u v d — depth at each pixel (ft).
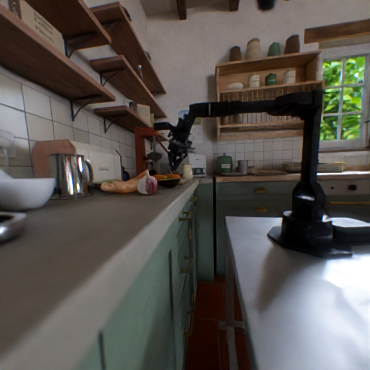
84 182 1.418
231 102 1.453
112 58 2.806
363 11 4.854
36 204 0.936
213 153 5.949
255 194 3.946
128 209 0.860
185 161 4.114
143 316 0.736
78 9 1.920
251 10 5.300
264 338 0.689
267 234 1.741
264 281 1.039
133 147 4.476
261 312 0.815
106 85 3.428
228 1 5.374
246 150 5.760
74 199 1.268
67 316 0.241
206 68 5.703
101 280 0.319
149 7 5.512
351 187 3.522
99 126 3.067
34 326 0.206
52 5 1.865
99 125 3.068
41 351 0.203
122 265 0.398
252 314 0.805
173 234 1.301
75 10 1.930
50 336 0.215
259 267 1.189
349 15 4.916
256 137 5.597
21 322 0.212
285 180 3.712
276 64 5.081
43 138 2.010
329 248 1.377
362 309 0.812
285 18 5.178
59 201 1.193
